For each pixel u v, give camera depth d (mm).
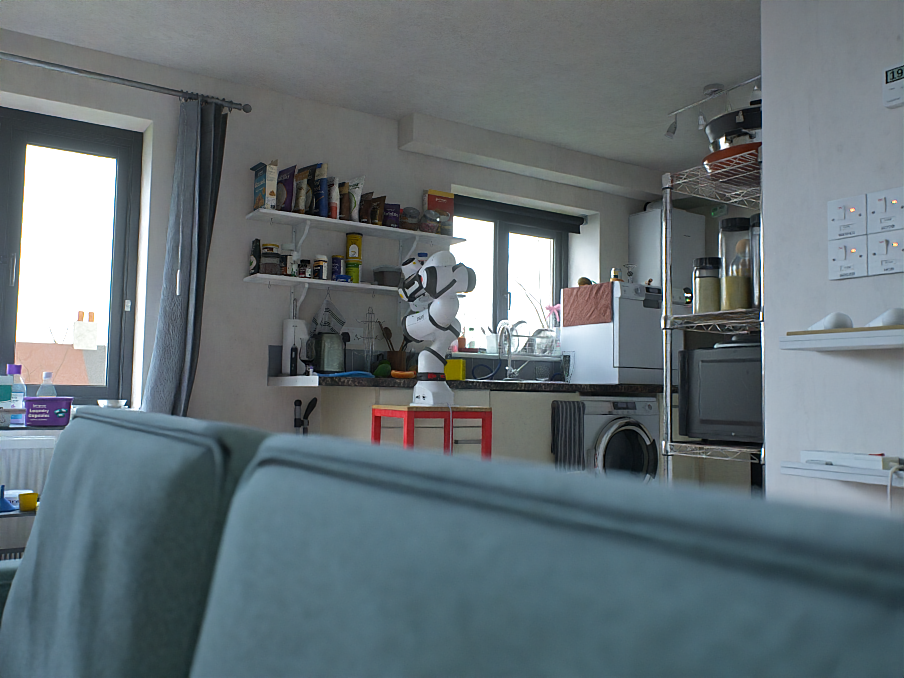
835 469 1592
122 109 3562
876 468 1572
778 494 1835
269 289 3900
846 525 158
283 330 3849
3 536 3143
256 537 364
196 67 3683
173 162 3675
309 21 3206
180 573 480
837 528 158
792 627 148
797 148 1840
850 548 155
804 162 1823
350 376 3507
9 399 2811
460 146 4365
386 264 4268
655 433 4481
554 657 179
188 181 3571
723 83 3763
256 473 425
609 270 5179
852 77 1736
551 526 228
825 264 1767
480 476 262
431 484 285
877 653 134
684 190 5258
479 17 3147
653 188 5200
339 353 3901
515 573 212
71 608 624
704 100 3854
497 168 4685
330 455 361
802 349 1711
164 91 3569
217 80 3808
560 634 183
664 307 2242
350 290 4087
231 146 3830
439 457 291
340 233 4126
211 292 3742
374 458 325
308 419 3979
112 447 702
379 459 322
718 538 181
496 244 5072
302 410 3964
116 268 3721
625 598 180
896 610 144
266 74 3751
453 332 3319
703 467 4646
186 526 486
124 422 756
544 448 4035
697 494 192
